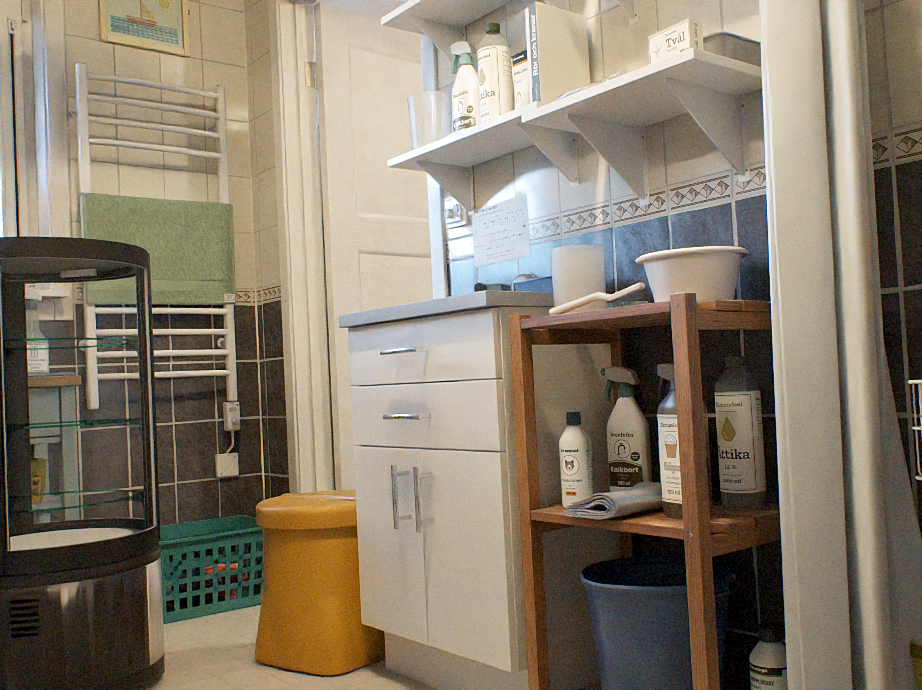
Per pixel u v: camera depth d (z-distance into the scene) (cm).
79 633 199.0
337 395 314.2
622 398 184.0
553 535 183.5
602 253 199.6
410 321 199.0
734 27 172.4
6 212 291.1
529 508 173.4
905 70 147.4
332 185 318.0
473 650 183.7
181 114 319.9
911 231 147.0
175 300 303.3
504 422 177.6
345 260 319.5
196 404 317.0
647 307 150.1
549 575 182.2
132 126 299.5
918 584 143.5
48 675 195.8
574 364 190.0
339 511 220.0
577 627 186.0
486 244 230.2
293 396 309.9
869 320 136.6
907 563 144.2
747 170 170.3
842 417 142.0
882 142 150.5
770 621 168.4
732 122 169.5
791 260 141.4
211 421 319.9
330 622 218.3
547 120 181.1
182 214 306.0
